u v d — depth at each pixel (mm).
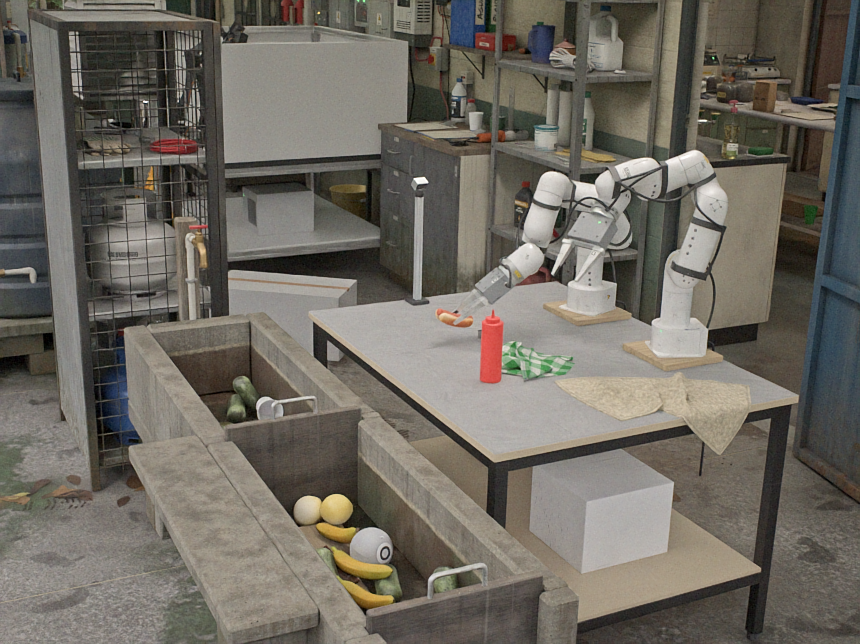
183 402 2983
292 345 3432
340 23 7736
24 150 4665
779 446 2948
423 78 6945
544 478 3111
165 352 3370
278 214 6435
